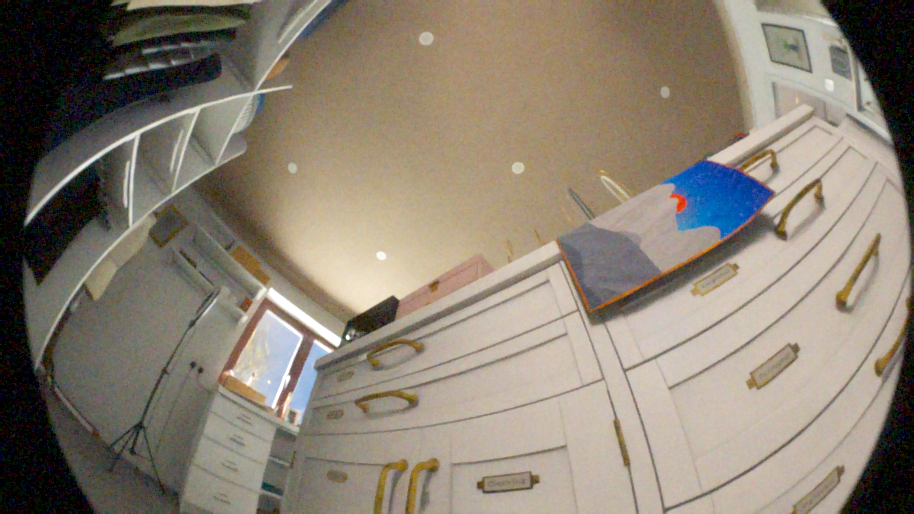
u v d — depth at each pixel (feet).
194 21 0.702
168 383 3.038
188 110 1.660
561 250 1.240
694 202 0.878
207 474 2.114
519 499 0.660
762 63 2.107
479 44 3.979
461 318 1.470
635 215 1.071
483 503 0.707
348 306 8.925
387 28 3.655
